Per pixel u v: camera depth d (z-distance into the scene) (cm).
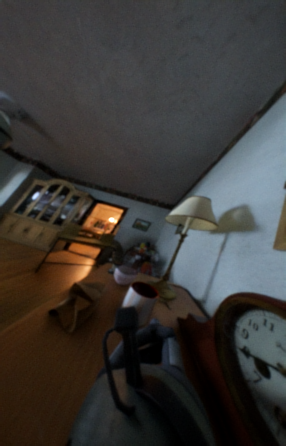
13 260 163.5
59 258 219.8
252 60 62.7
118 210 646.4
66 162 247.5
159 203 306.7
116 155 175.8
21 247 219.1
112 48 72.7
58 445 9.4
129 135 133.3
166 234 197.3
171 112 98.1
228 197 62.0
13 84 113.7
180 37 62.1
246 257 35.1
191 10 54.3
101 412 6.5
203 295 44.7
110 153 175.2
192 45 63.5
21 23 73.4
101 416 6.3
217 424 13.3
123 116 113.4
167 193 254.1
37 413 10.6
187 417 5.8
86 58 80.6
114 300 30.8
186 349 22.1
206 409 14.3
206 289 44.7
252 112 83.3
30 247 232.7
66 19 67.0
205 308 40.7
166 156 148.6
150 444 5.1
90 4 60.2
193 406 6.7
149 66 75.8
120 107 106.0
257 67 64.4
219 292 38.3
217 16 54.0
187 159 143.5
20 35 78.9
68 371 14.1
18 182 257.7
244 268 34.0
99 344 18.3
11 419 9.9
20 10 68.6
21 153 266.9
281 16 50.1
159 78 79.9
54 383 12.7
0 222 246.9
